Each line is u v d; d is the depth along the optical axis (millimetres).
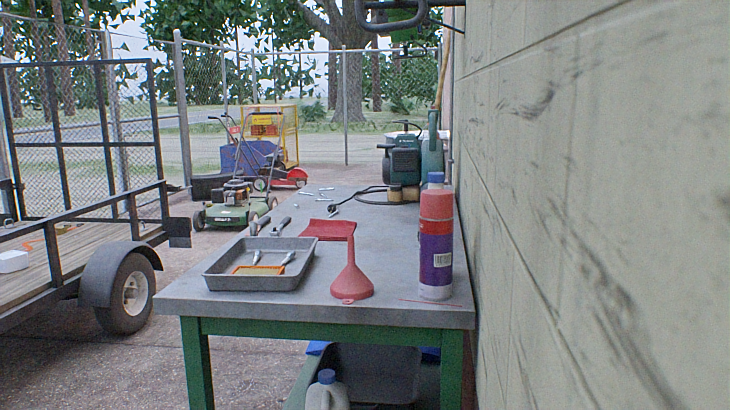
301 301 1009
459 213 1795
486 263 850
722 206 154
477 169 1059
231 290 1066
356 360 1826
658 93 200
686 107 177
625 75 236
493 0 796
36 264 2445
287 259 1222
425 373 1817
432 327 973
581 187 305
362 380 1773
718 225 156
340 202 1872
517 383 521
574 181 321
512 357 557
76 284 2340
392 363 1808
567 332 331
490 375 764
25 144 3209
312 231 1489
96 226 3144
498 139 712
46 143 3190
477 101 1082
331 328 1045
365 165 8360
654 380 199
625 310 232
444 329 1001
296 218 1676
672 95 188
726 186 152
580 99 309
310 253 1185
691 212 173
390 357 1808
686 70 177
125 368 2263
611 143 254
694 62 172
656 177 201
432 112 1790
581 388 298
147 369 2253
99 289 2336
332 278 1131
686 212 176
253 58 8217
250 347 2437
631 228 226
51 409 1968
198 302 1032
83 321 2743
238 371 2227
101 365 2290
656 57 202
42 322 2737
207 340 1122
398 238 1428
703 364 163
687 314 174
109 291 2342
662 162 196
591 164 286
